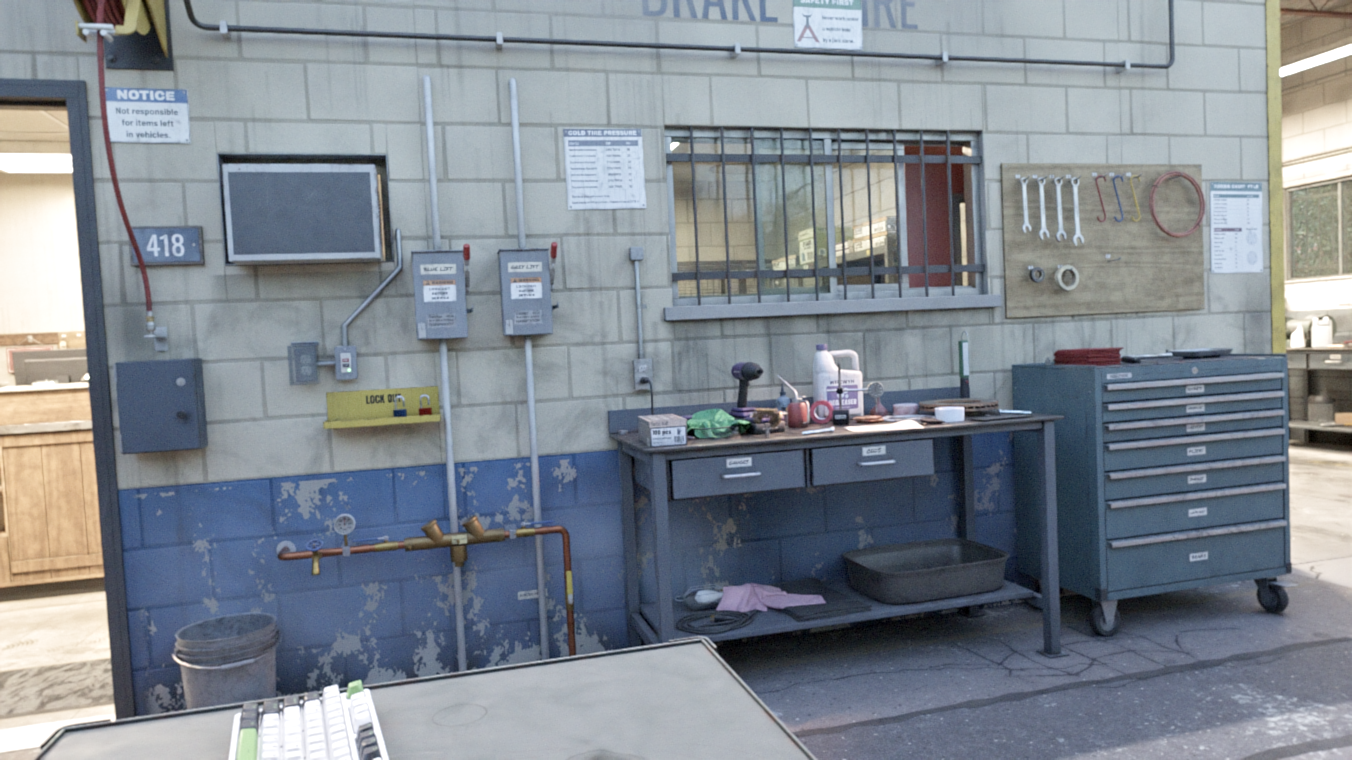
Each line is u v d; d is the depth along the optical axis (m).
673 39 3.438
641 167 3.416
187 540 3.044
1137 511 3.424
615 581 3.443
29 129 5.092
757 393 3.573
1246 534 3.567
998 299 3.816
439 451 3.256
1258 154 4.198
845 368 3.671
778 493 3.611
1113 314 4.011
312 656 3.161
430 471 3.248
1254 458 3.566
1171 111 4.060
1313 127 8.183
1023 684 3.038
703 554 3.534
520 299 3.206
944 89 3.753
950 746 2.612
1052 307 3.905
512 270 3.195
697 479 2.915
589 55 3.355
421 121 3.204
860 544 3.710
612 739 0.851
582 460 3.395
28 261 6.169
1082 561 3.473
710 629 3.076
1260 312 4.232
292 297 3.108
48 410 4.803
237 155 3.065
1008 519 3.898
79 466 4.866
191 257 3.002
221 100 3.031
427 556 3.255
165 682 3.040
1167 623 3.576
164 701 3.038
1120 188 3.980
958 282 4.073
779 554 3.621
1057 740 2.617
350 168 3.023
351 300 3.159
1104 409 3.370
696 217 3.489
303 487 3.133
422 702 0.964
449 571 3.277
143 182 2.977
